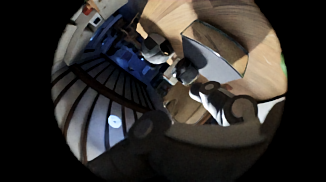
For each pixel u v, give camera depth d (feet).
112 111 5.018
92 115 2.841
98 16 1.624
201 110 1.652
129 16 5.930
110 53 15.249
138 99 11.297
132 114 7.075
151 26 0.878
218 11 0.197
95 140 1.718
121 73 14.238
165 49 1.427
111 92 5.964
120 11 5.203
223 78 0.420
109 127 3.483
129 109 7.388
